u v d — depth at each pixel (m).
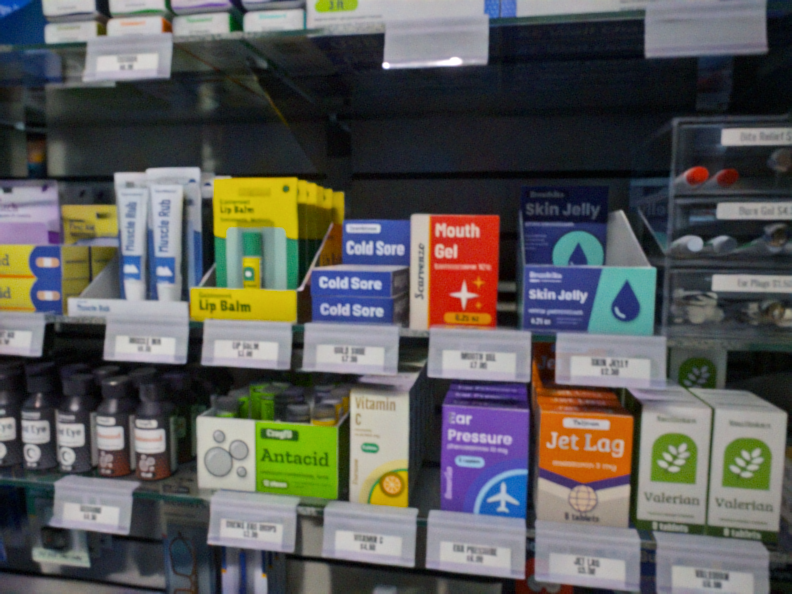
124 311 0.498
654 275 0.418
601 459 0.434
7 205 0.666
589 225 0.597
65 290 0.508
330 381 0.602
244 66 0.525
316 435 0.476
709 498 0.423
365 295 0.455
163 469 0.509
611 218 0.579
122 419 0.511
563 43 0.455
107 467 0.512
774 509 0.415
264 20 0.454
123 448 0.514
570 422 0.435
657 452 0.426
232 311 0.479
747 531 0.420
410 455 0.477
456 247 0.442
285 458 0.483
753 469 0.416
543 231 0.605
